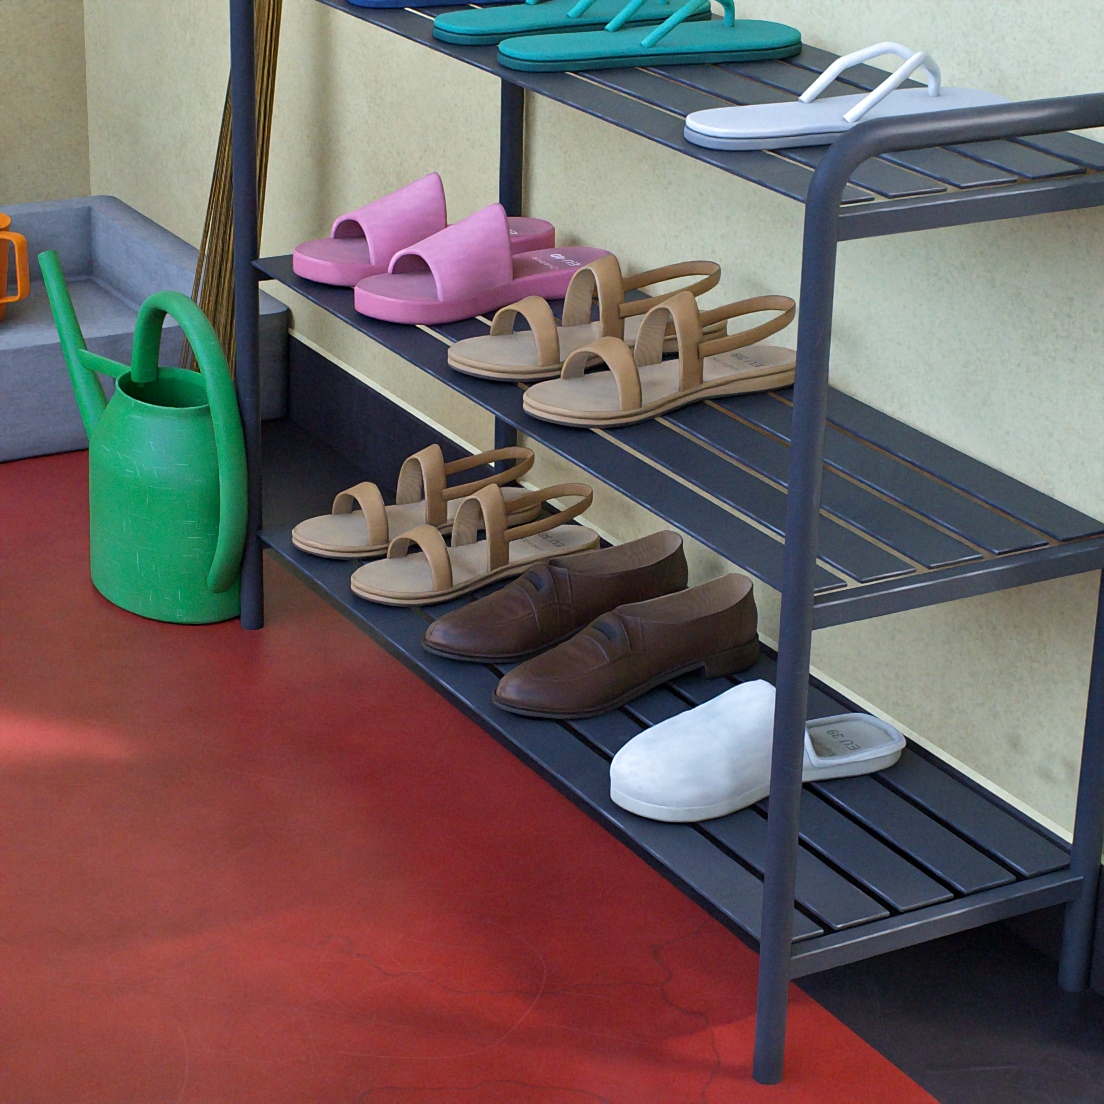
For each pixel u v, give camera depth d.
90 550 2.716
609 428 2.099
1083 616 2.005
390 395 2.957
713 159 1.807
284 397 3.175
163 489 2.587
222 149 2.943
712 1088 1.919
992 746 2.127
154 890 2.158
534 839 2.252
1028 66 1.958
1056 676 2.044
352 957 2.071
